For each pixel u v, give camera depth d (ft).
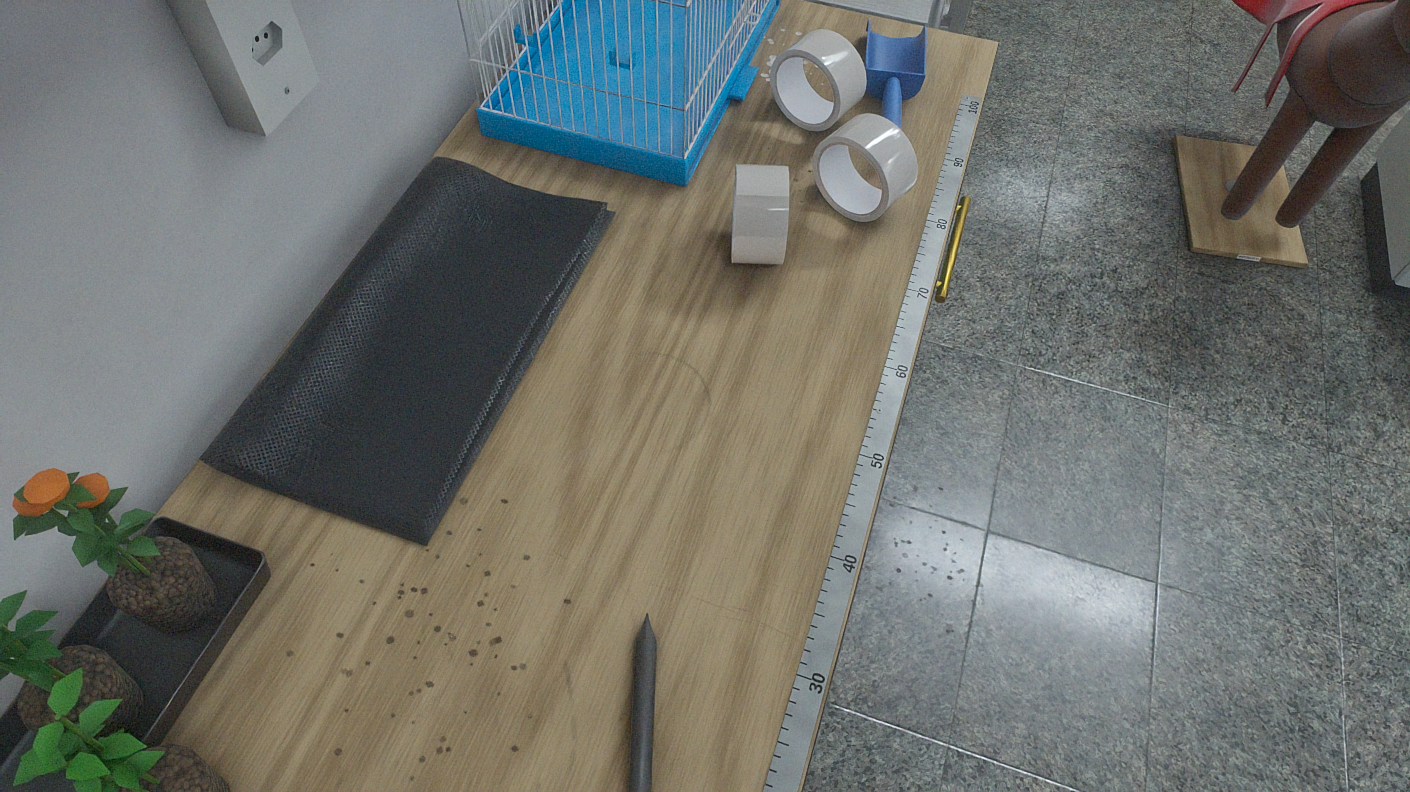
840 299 2.898
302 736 2.110
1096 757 4.952
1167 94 8.254
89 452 2.246
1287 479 5.970
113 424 2.294
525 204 3.095
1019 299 6.823
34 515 1.772
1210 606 5.458
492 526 2.424
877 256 3.007
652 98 3.423
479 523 2.428
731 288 2.917
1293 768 4.936
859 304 2.887
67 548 2.266
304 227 2.794
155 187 2.209
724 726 2.138
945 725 5.036
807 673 2.209
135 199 2.163
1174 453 6.070
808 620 2.290
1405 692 5.182
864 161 3.273
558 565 2.363
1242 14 8.995
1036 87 8.281
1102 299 6.836
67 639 2.142
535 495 2.479
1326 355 6.566
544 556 2.377
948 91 3.509
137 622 2.249
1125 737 5.015
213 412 2.637
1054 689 5.159
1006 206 7.390
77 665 1.968
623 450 2.565
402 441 2.550
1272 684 5.196
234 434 2.529
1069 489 5.901
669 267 2.964
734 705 2.167
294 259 2.791
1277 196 7.423
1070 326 6.681
